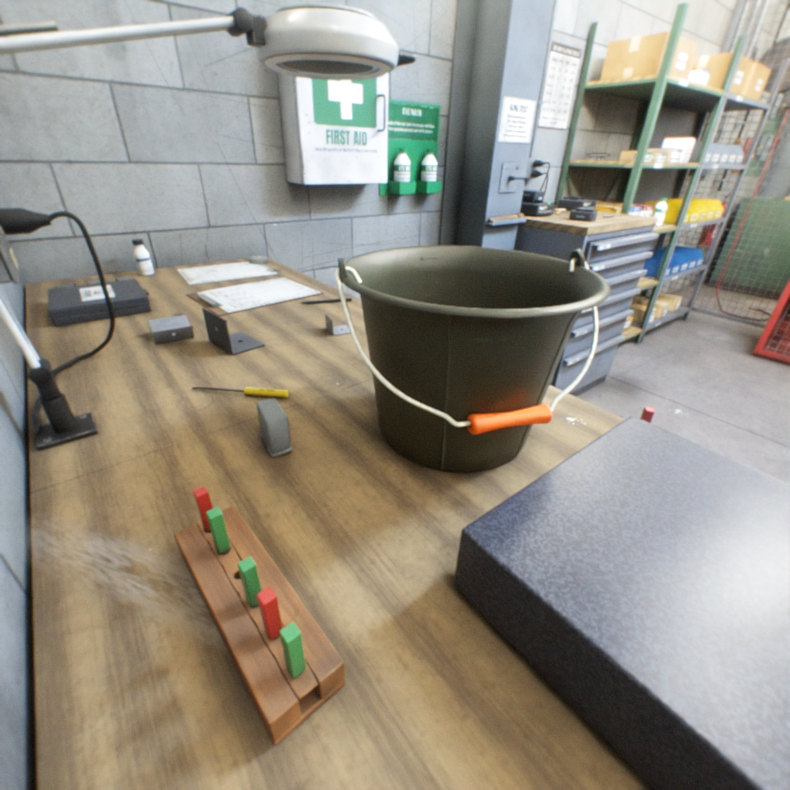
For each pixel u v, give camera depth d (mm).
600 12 2234
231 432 604
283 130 1502
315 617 366
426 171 1884
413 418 505
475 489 511
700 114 3301
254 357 826
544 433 619
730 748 222
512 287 623
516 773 276
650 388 2639
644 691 247
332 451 570
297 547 430
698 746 228
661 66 2028
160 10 1187
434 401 473
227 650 340
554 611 288
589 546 336
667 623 281
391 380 498
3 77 1061
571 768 279
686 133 3302
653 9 2487
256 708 302
